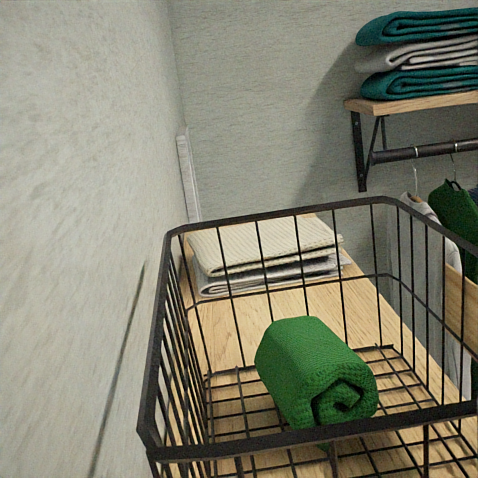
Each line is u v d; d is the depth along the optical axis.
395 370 0.457
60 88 0.269
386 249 1.932
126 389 0.320
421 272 1.597
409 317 1.772
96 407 0.251
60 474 0.191
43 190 0.220
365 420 0.192
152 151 0.659
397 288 1.817
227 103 1.801
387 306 0.584
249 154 1.840
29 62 0.224
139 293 0.417
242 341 0.555
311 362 0.367
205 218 1.880
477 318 0.344
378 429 0.190
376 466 0.362
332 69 1.791
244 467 0.379
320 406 0.363
